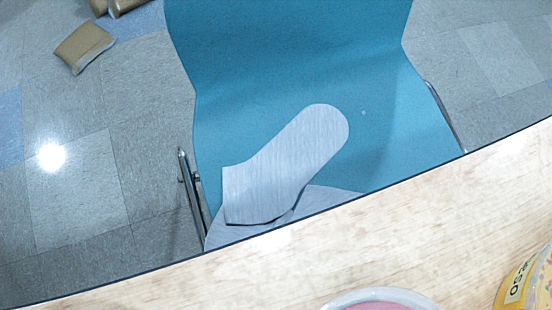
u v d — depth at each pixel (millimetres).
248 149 623
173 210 1040
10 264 946
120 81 1188
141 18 1290
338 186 609
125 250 992
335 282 271
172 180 1072
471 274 275
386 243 283
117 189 1054
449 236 286
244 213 573
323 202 590
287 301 265
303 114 648
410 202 296
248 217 572
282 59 626
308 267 275
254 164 609
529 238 286
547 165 314
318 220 288
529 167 312
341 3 575
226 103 630
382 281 272
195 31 528
